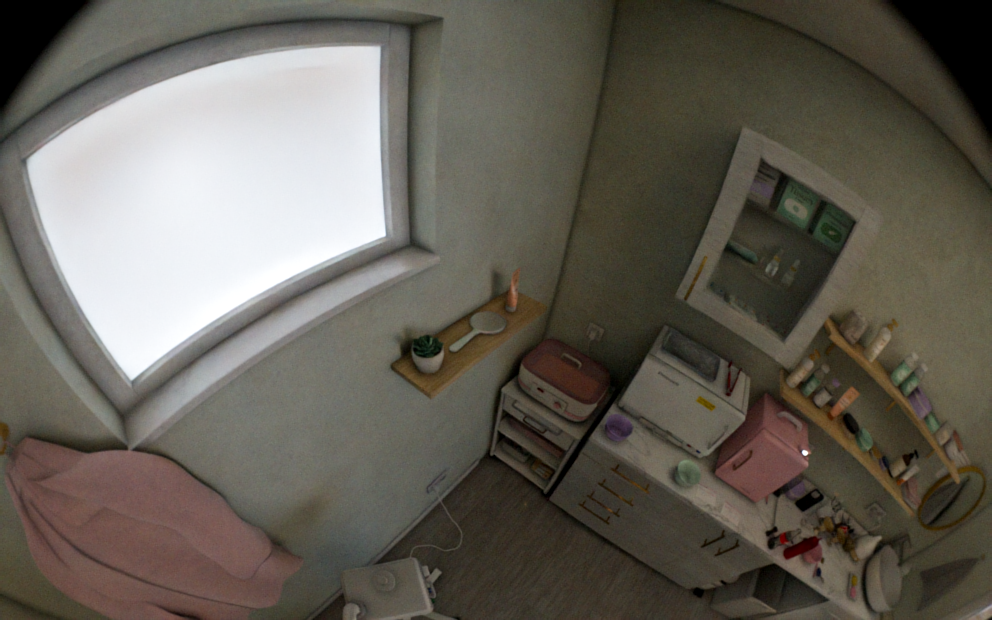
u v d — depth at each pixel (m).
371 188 0.623
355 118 0.471
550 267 1.338
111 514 0.244
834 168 0.441
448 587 1.562
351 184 0.577
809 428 0.971
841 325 0.653
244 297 0.529
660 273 1.144
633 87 0.722
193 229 0.362
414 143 0.571
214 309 0.482
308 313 0.570
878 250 0.458
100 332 0.278
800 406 0.836
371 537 1.395
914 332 0.440
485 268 0.967
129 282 0.298
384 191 0.648
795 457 0.818
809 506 0.964
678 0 0.358
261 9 0.130
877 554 0.674
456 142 0.578
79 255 0.186
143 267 0.311
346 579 0.721
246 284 0.518
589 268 1.348
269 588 0.680
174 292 0.389
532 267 1.208
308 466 0.792
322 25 0.249
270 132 0.365
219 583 0.488
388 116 0.497
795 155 0.426
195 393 0.415
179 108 0.200
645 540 1.471
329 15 0.227
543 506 1.938
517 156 0.751
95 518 0.212
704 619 1.406
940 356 0.353
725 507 1.043
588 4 0.447
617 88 0.758
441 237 0.739
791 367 0.935
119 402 0.339
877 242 0.448
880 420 0.671
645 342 1.379
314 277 0.621
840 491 0.927
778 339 0.758
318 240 0.602
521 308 1.085
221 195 0.370
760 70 0.398
